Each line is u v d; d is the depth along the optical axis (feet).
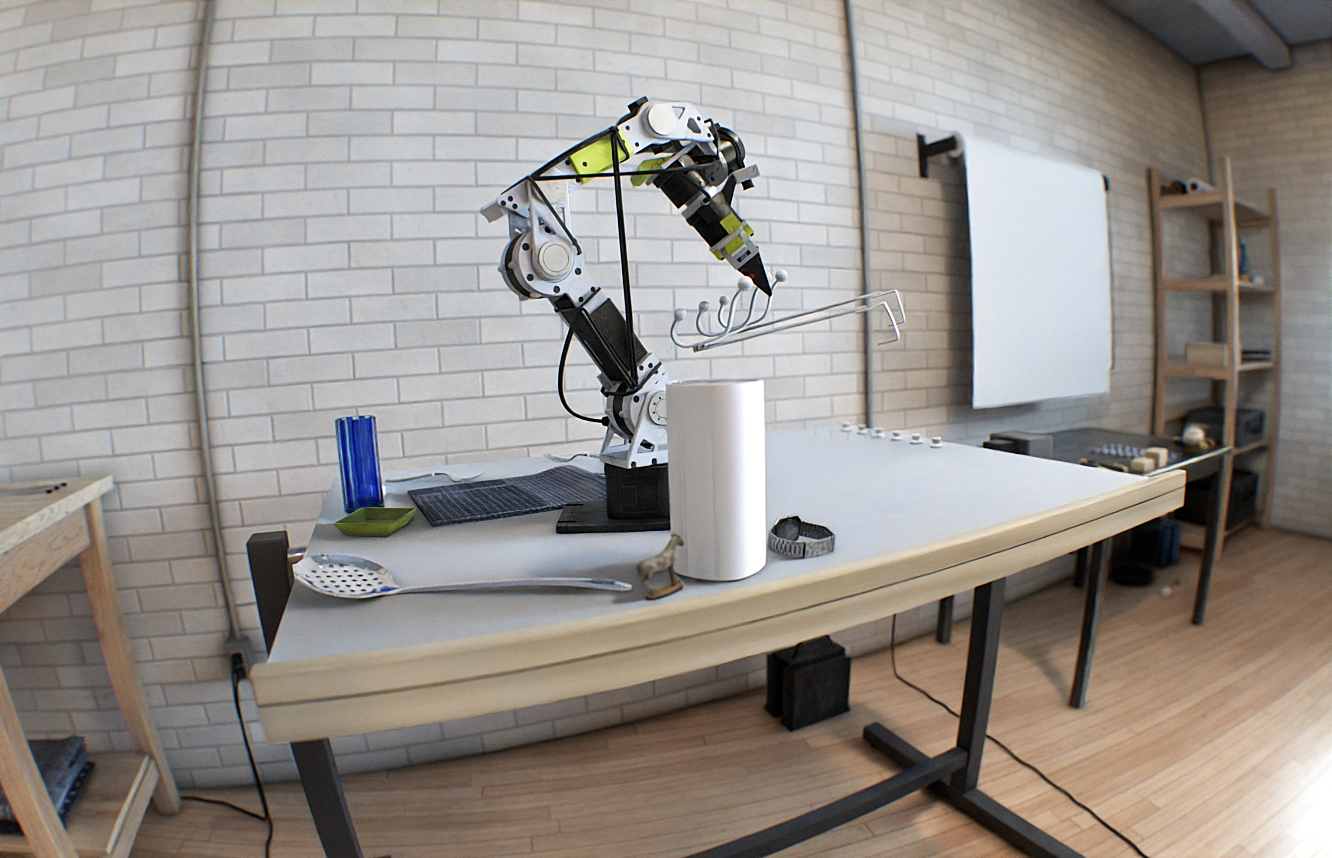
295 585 2.049
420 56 4.889
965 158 6.695
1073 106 8.325
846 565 1.979
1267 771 3.959
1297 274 9.111
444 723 5.523
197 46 4.101
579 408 5.785
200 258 4.372
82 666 4.119
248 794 4.662
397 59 4.815
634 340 2.629
